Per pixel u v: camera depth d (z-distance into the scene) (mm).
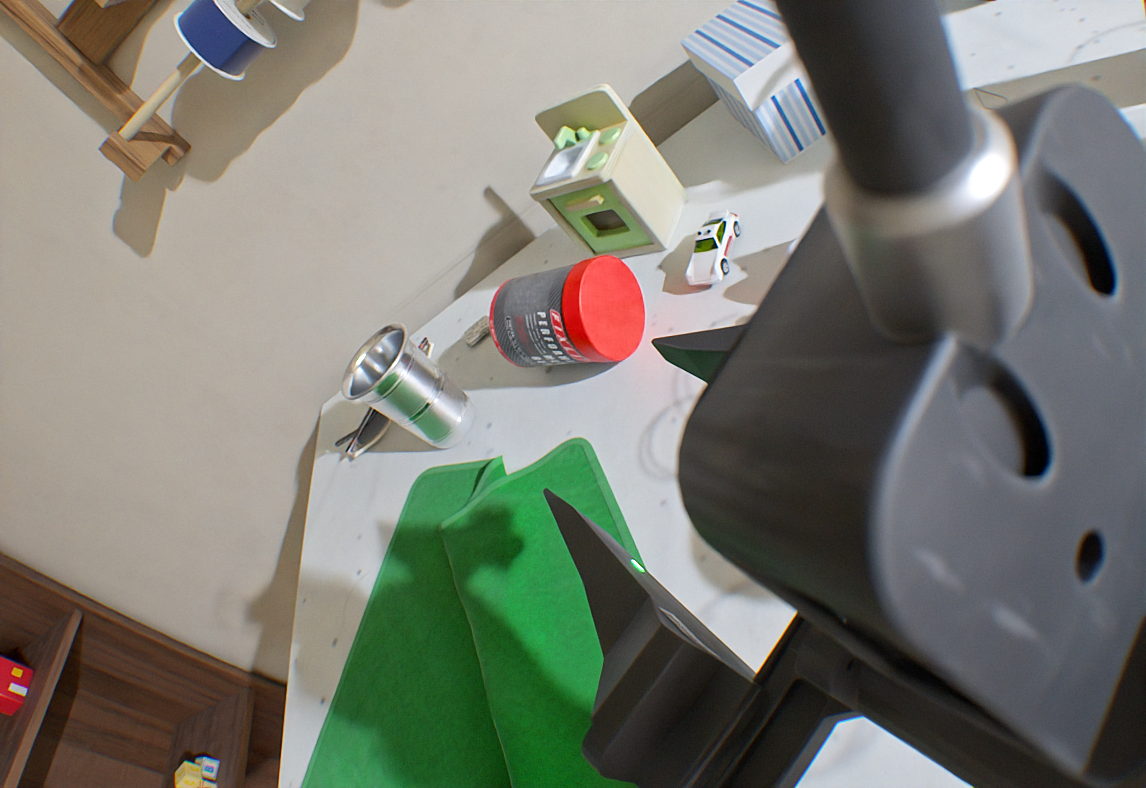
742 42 496
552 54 614
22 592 827
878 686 93
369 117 614
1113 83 346
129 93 543
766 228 477
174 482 806
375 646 435
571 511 167
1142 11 363
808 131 498
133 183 598
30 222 593
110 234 619
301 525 884
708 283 468
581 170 511
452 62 601
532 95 631
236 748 940
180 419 755
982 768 79
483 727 339
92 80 513
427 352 659
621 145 508
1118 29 368
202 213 629
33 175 570
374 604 466
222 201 627
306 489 849
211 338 705
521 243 714
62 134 557
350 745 384
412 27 577
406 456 576
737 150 568
